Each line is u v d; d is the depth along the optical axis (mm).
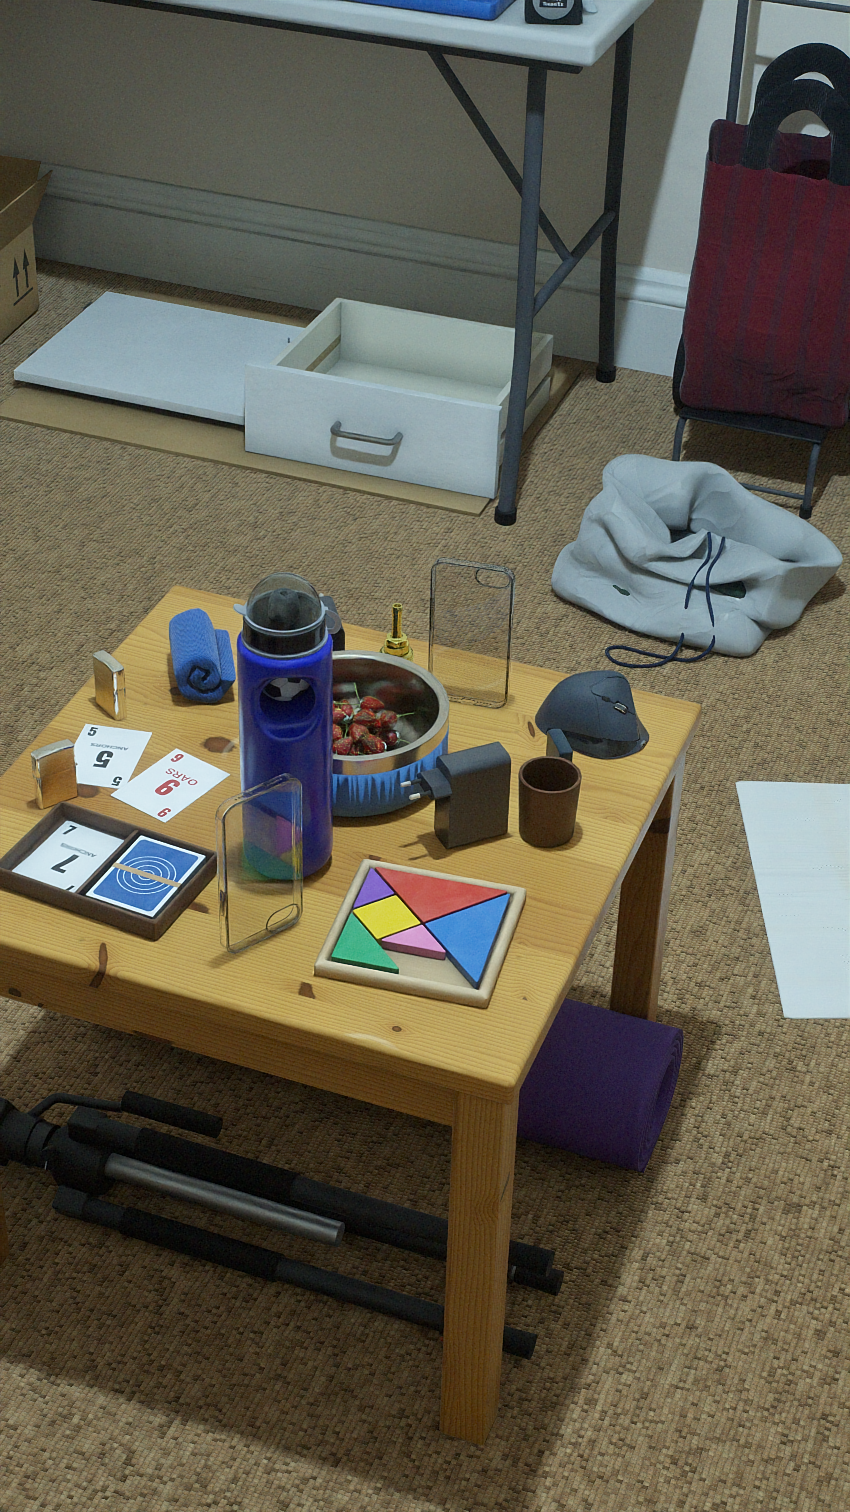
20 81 3827
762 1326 2092
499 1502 1931
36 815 1954
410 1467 1957
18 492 3311
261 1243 2158
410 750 1925
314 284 3815
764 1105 2326
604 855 1930
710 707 2908
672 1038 2221
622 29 2894
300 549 3200
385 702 2058
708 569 3007
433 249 3710
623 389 3630
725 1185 2234
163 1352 2050
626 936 2246
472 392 3564
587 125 3510
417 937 1815
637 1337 2078
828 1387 2038
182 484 3343
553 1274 2098
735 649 2986
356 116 3641
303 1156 2251
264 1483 1940
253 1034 1805
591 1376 2041
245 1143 2264
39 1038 2379
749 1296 2121
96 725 2064
